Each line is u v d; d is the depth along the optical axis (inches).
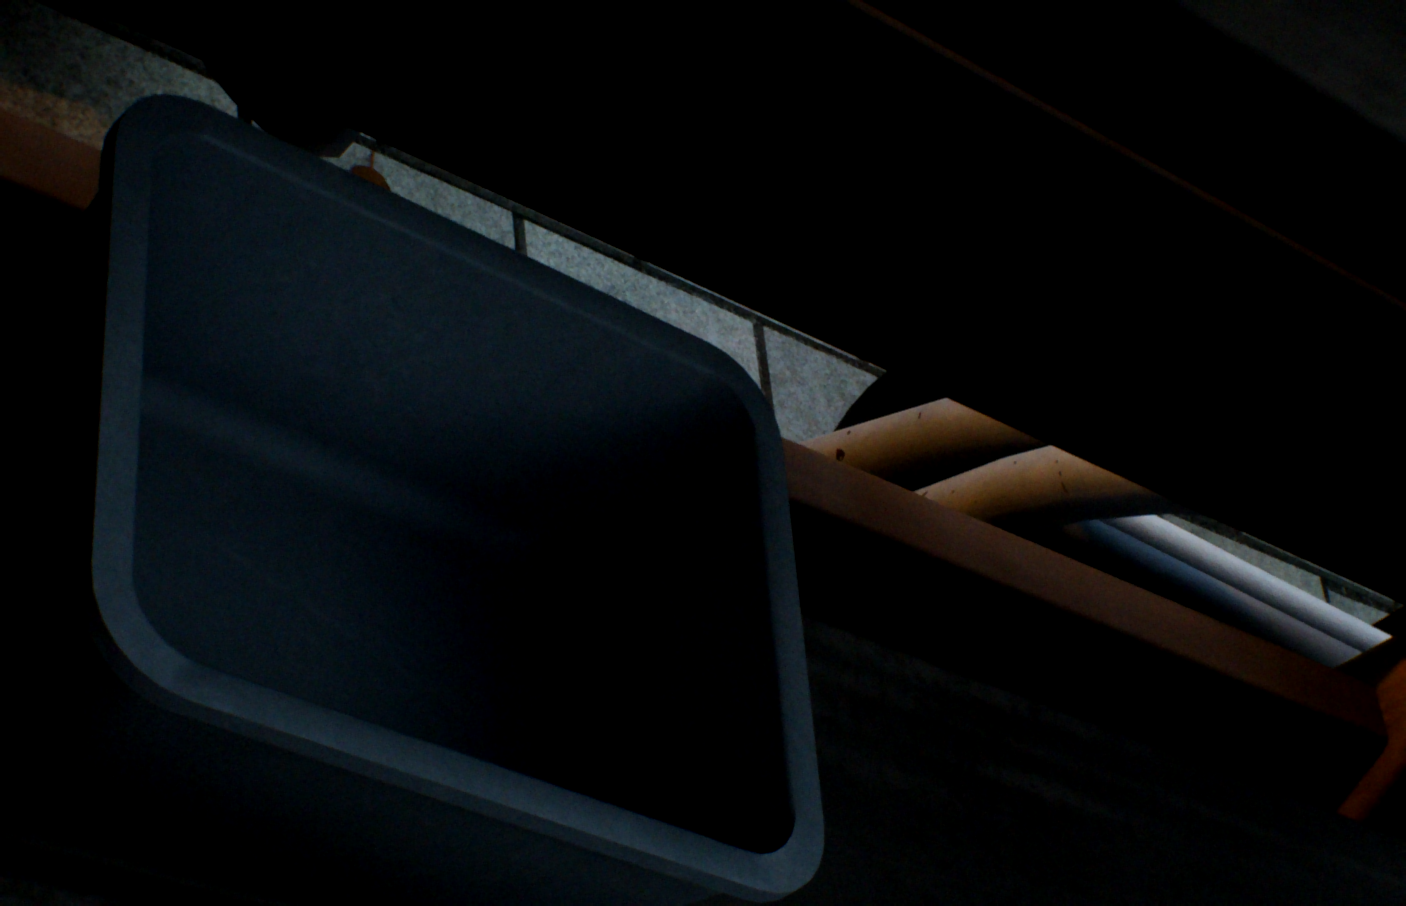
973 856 23.56
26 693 16.36
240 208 18.28
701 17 20.01
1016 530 30.35
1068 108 21.24
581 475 20.83
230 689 15.75
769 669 19.15
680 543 20.27
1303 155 21.99
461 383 19.87
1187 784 26.24
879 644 24.09
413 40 19.91
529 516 21.11
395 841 17.58
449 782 16.54
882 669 23.94
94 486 15.81
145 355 19.20
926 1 20.11
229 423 19.74
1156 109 21.35
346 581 19.94
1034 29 20.47
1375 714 30.59
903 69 20.81
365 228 18.58
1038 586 27.35
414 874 18.04
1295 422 25.12
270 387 19.63
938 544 26.55
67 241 17.90
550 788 17.08
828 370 90.80
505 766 20.13
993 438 30.97
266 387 19.62
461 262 18.95
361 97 20.34
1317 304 23.69
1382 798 30.41
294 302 19.01
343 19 19.66
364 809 17.16
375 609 20.00
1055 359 23.94
